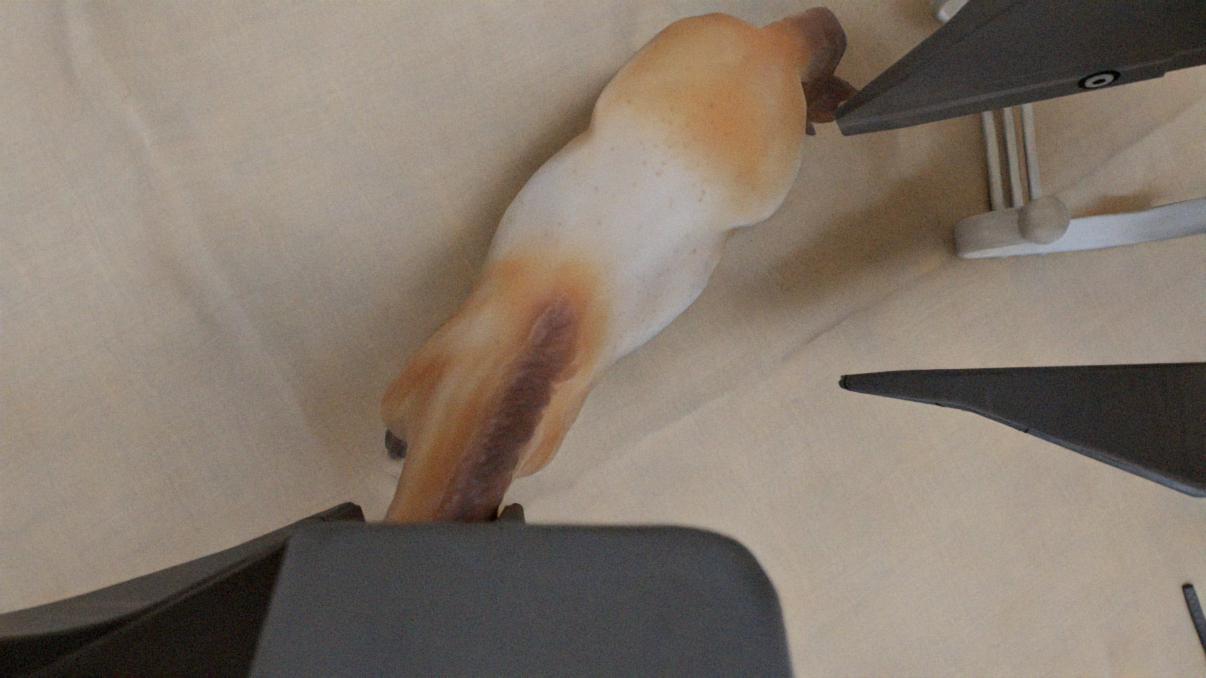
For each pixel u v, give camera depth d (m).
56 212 0.262
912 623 0.297
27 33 0.261
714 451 0.287
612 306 0.167
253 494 0.265
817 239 0.299
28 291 0.259
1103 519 0.312
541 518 0.279
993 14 0.141
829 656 0.289
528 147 0.288
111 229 0.263
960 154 0.312
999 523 0.305
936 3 0.287
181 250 0.256
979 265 0.305
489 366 0.151
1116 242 0.295
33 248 0.260
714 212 0.167
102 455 0.259
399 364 0.276
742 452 0.287
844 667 0.290
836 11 0.310
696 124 0.163
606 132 0.167
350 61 0.280
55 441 0.257
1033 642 0.304
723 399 0.292
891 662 0.295
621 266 0.165
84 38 0.253
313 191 0.275
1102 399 0.117
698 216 0.167
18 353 0.257
